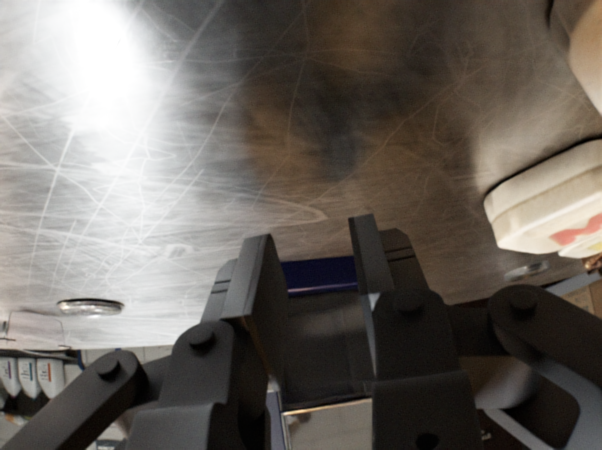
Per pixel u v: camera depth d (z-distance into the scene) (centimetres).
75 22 5.5
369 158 11.6
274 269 10.8
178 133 9.1
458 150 11.8
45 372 204.8
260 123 9.3
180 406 5.8
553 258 34.3
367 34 7.1
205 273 20.5
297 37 6.9
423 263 25.7
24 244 13.6
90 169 9.8
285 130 9.7
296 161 11.2
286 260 20.3
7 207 10.7
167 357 7.8
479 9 6.6
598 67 6.7
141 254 16.5
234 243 16.8
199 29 6.4
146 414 5.2
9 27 5.0
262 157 10.7
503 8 6.5
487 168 13.3
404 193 14.4
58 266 16.6
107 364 6.9
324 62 7.7
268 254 10.4
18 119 7.3
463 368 6.3
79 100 7.4
